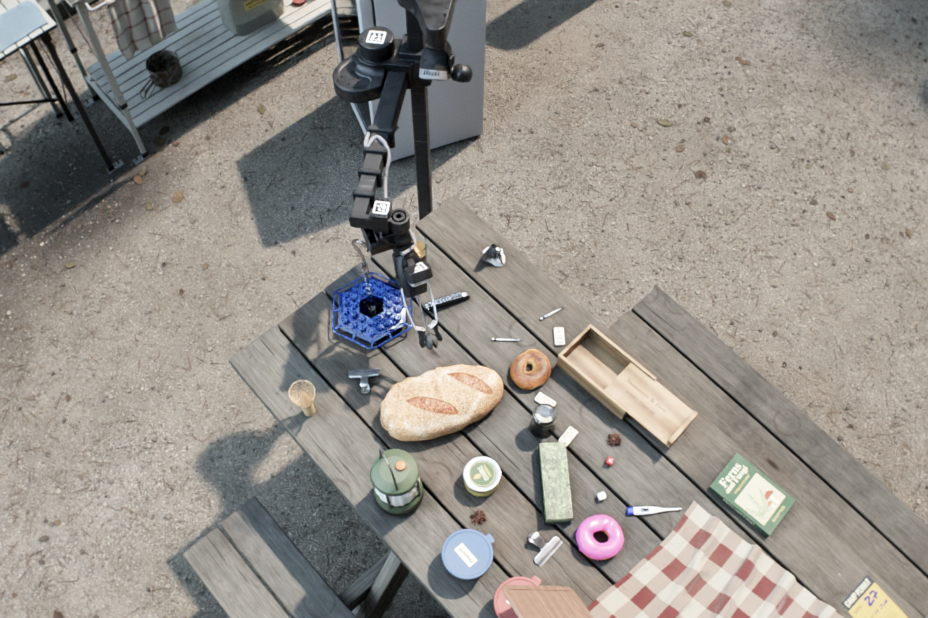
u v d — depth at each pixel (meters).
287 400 1.957
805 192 3.229
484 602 1.721
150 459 2.661
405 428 1.848
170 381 2.808
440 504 1.856
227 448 2.686
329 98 3.474
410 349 2.025
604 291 2.989
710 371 2.338
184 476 2.635
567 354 1.994
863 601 1.701
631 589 1.731
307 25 3.718
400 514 1.793
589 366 1.996
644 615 1.702
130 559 2.490
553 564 1.761
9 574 2.452
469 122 3.256
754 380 2.322
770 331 2.905
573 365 1.945
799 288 2.997
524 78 3.532
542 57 3.601
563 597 1.664
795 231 3.129
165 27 2.889
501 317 2.070
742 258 3.063
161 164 3.301
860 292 2.989
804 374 2.818
